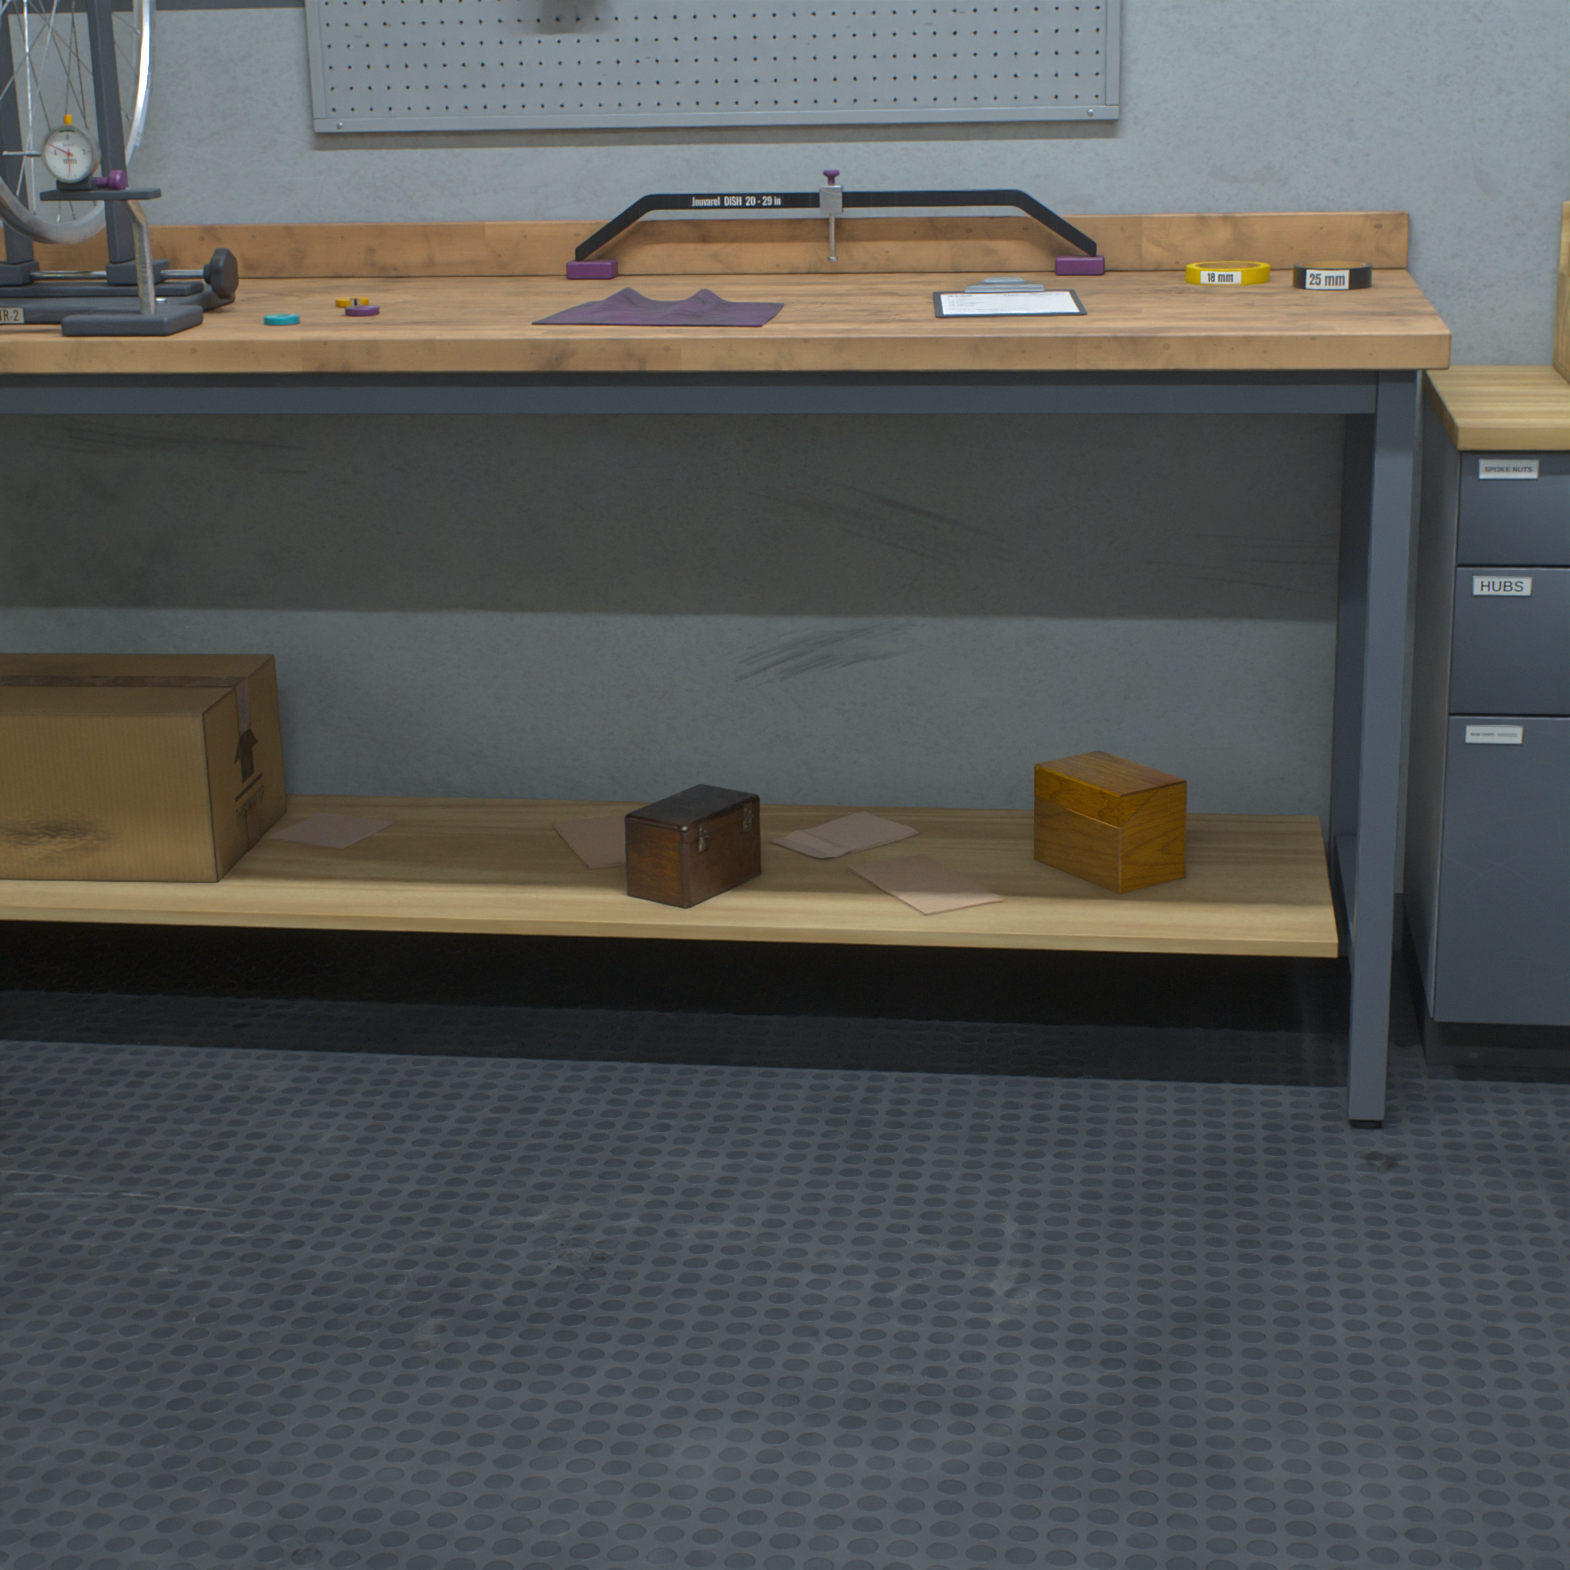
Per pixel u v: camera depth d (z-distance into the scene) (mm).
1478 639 2967
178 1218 2868
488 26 3374
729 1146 3013
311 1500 2325
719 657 3585
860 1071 3211
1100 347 2777
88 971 3604
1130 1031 3313
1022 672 3530
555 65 3376
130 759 3285
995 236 3352
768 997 3453
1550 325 3306
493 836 3478
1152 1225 2798
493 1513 2298
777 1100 3134
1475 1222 2787
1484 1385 2467
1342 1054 3227
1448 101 3248
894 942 3106
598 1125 3077
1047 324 2853
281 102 3456
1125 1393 2468
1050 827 3292
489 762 3676
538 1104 3139
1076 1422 2420
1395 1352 2529
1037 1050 3261
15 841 3334
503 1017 3407
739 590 3554
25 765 3303
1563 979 3065
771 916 3155
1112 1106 3094
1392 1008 3366
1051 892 3214
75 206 3535
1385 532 2819
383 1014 3427
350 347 2893
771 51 3332
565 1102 3143
